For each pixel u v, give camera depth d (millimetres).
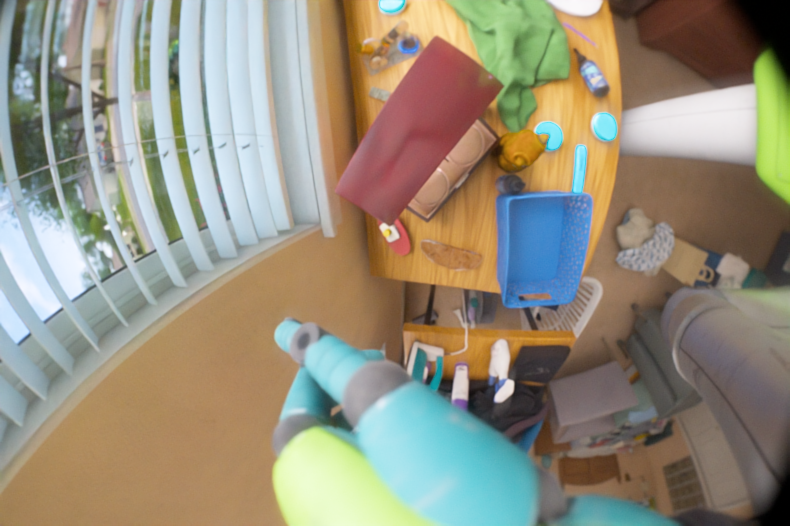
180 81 99
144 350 109
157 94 76
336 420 87
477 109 138
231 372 219
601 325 865
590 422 702
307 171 334
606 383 628
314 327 67
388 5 158
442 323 1562
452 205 422
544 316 1030
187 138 147
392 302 1185
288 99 256
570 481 798
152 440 89
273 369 303
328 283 457
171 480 87
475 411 667
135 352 99
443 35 191
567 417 716
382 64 266
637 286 576
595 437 812
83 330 56
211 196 188
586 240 227
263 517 211
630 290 625
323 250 418
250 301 251
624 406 403
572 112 171
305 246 358
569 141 211
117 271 115
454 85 127
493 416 570
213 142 186
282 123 290
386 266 596
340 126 384
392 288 1130
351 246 547
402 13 177
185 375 152
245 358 244
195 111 124
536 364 531
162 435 103
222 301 207
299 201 380
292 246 324
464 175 316
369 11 188
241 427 223
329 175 369
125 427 66
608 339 859
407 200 232
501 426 524
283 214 317
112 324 105
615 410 447
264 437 269
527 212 341
